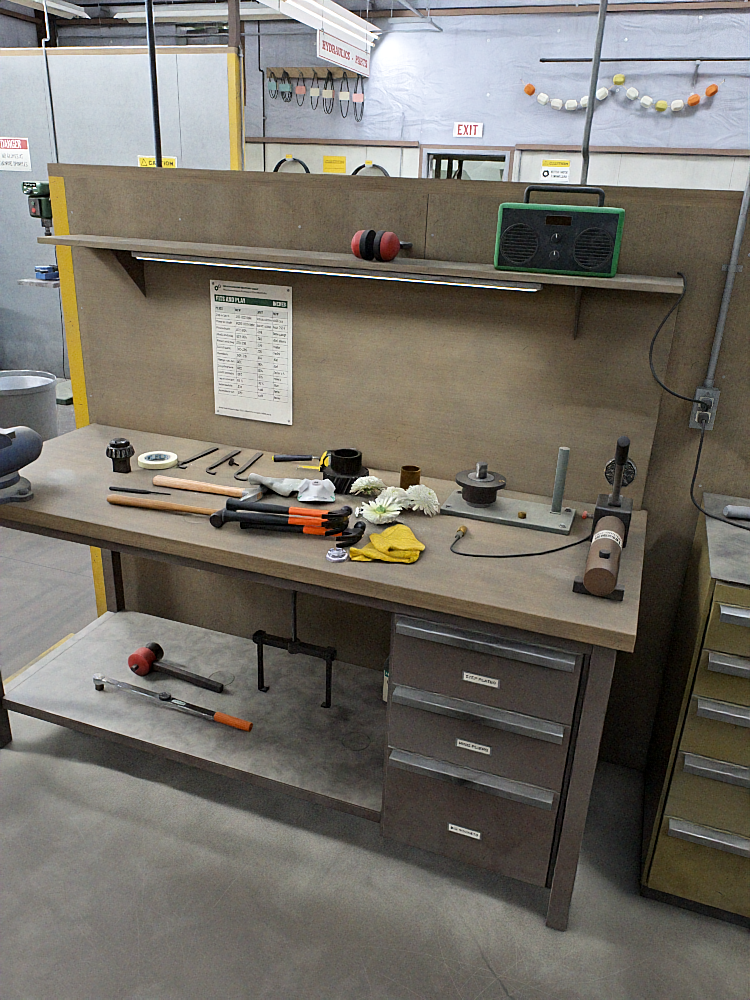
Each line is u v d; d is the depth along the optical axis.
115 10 10.351
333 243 2.243
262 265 2.136
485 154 9.401
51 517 2.005
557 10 8.601
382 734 2.345
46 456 2.406
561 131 9.051
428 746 1.897
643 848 2.078
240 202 2.295
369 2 9.174
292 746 2.278
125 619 2.893
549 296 2.068
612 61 8.523
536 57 8.880
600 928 1.959
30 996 1.736
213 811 2.268
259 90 10.085
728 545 1.801
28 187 5.708
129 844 2.143
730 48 8.234
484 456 2.288
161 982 1.779
